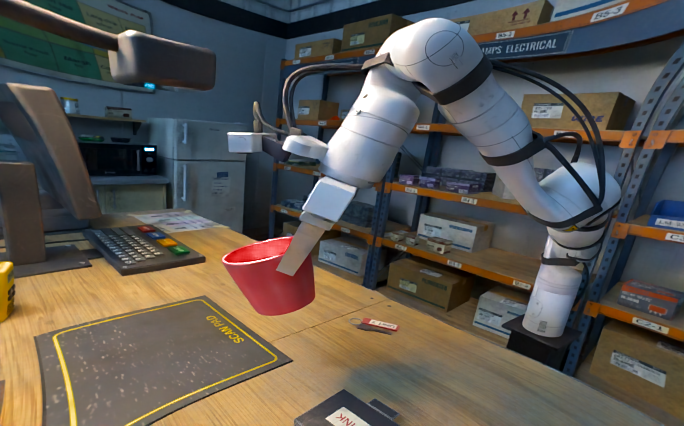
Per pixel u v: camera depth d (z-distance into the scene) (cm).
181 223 134.3
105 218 132.7
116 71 44.2
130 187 254.7
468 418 48.0
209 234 123.5
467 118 39.8
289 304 44.1
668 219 142.7
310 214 38.2
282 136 389.2
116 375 50.8
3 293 62.3
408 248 228.3
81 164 71.1
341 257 286.5
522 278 185.0
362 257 273.0
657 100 140.1
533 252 226.5
